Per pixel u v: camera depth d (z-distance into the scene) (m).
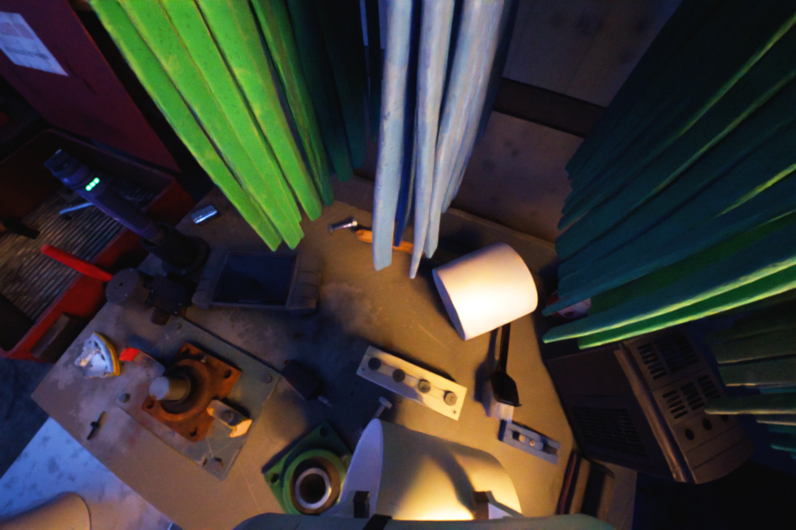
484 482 0.188
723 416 0.266
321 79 0.189
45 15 0.373
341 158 0.257
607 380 0.305
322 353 0.436
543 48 0.246
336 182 0.532
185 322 0.442
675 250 0.087
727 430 0.238
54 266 0.694
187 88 0.111
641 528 0.906
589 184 0.185
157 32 0.091
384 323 0.462
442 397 0.370
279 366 0.424
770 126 0.066
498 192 0.427
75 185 0.299
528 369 0.429
